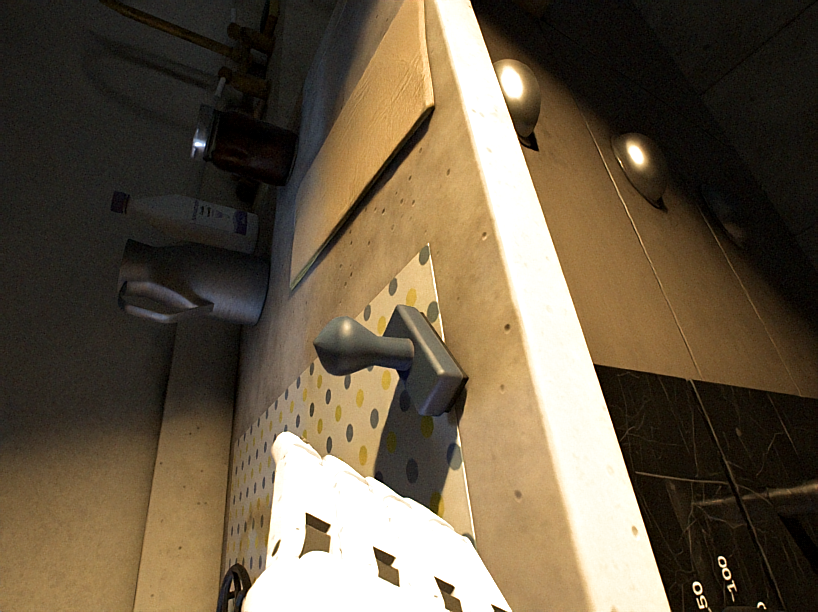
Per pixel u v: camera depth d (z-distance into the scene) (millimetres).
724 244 490
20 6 864
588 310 279
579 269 298
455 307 218
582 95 488
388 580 103
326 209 427
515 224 208
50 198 716
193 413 652
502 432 175
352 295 339
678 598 167
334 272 384
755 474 239
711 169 630
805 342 474
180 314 551
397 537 134
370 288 311
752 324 416
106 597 522
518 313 180
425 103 279
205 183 858
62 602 501
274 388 493
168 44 1019
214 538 590
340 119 443
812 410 326
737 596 184
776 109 886
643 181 427
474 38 298
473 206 220
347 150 404
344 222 383
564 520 143
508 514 165
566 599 137
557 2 650
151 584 533
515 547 159
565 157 378
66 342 631
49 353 614
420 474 218
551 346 177
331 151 449
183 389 661
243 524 509
